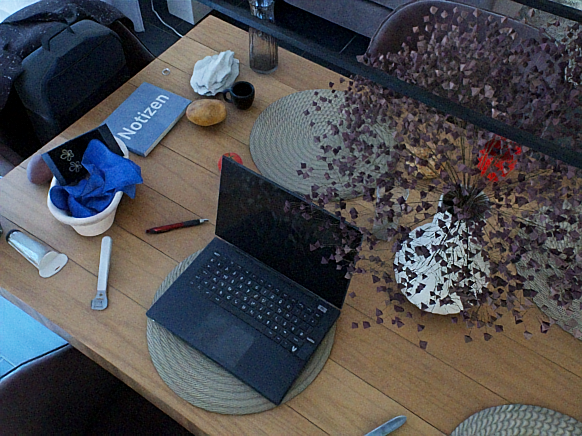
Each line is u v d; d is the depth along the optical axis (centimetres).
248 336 121.0
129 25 191.8
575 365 121.1
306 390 116.7
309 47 78.9
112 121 156.6
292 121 159.5
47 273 131.2
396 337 123.5
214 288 127.2
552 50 89.3
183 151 153.0
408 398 116.2
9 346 203.1
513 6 272.4
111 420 141.7
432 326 125.1
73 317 125.4
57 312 126.1
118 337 122.8
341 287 120.5
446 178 88.3
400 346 122.4
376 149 153.9
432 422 113.8
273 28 80.8
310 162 151.0
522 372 119.9
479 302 82.9
